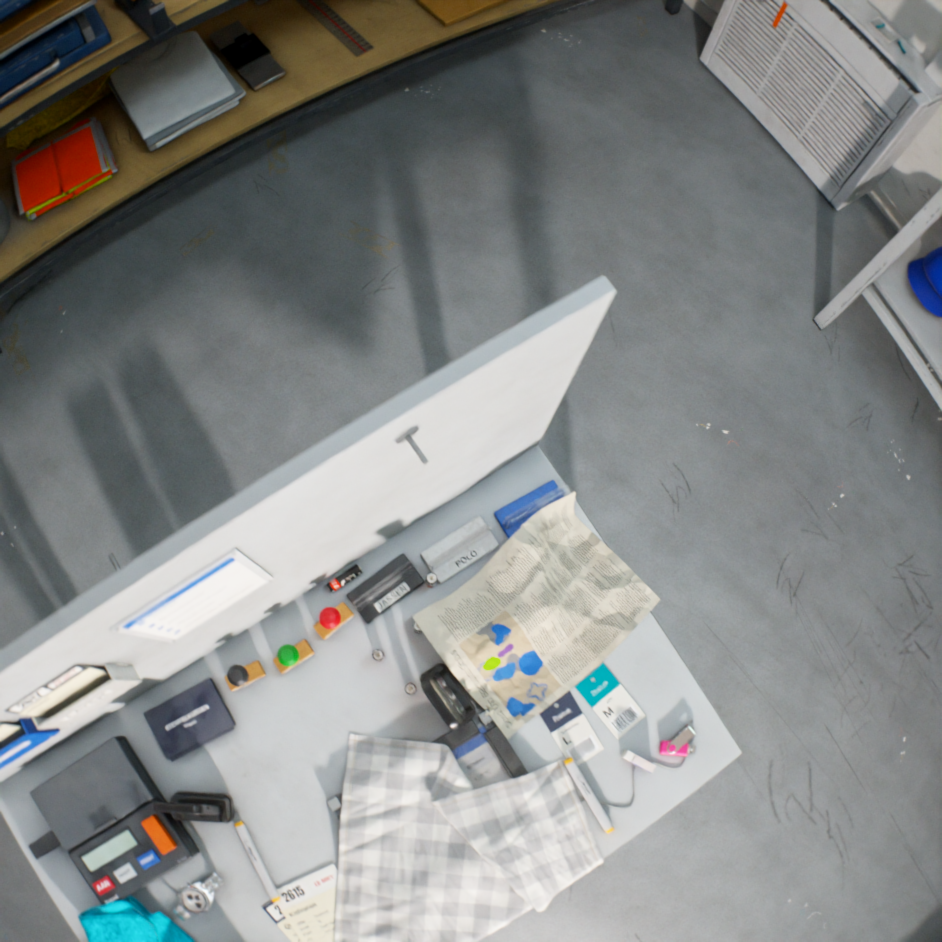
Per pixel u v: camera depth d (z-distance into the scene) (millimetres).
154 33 1283
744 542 1935
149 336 1984
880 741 1817
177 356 1974
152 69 1838
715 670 1849
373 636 1028
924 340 1791
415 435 692
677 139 2248
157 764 963
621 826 979
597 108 2258
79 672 679
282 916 919
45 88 1274
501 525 1069
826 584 1919
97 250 2043
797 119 2115
